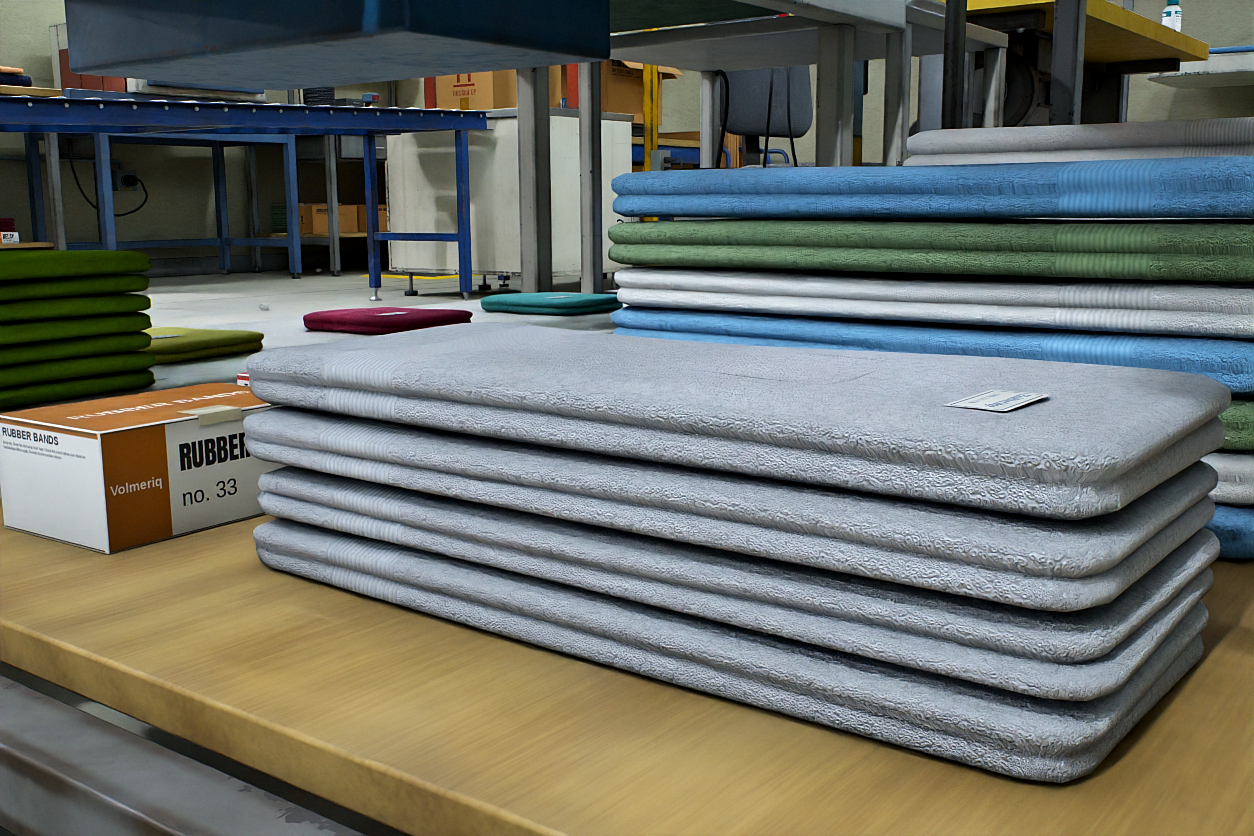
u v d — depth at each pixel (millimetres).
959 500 324
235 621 455
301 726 363
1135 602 343
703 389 380
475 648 426
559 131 4593
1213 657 413
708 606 376
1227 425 516
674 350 471
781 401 360
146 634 442
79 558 538
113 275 961
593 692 387
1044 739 316
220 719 380
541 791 322
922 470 330
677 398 377
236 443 593
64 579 508
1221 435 391
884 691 340
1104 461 304
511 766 336
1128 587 352
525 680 397
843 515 341
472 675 401
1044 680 314
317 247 7369
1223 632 437
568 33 1268
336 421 483
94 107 3381
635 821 306
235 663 413
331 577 488
